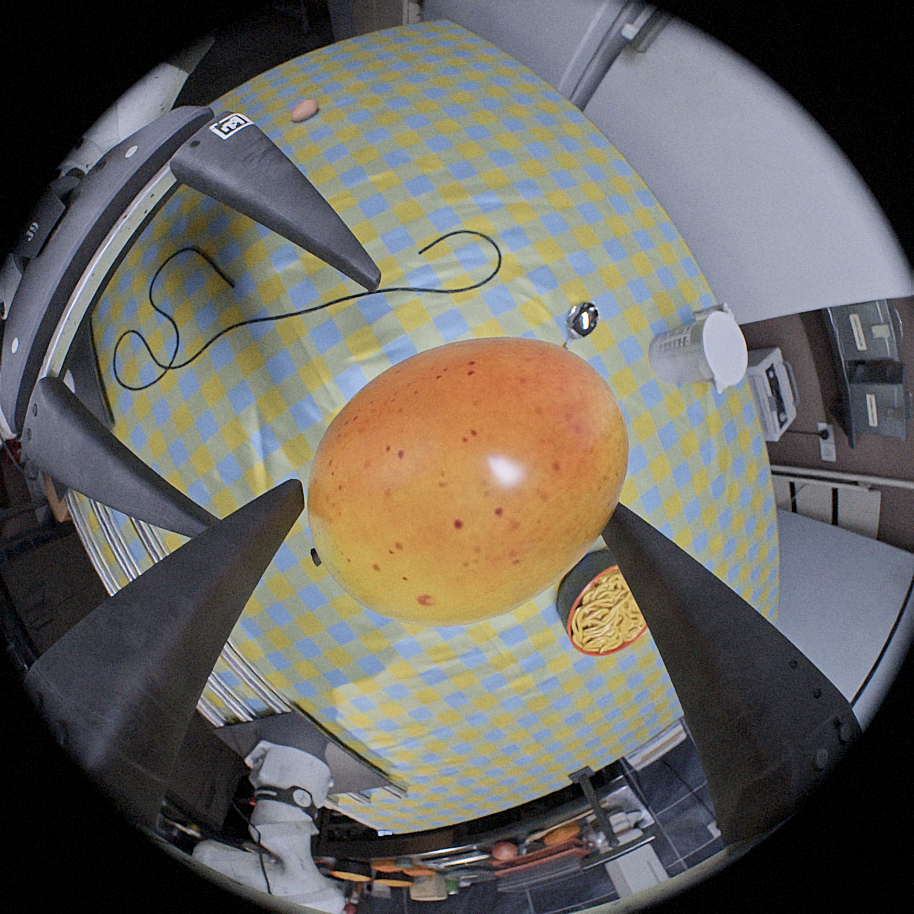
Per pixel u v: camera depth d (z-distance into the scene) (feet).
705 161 1.057
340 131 1.198
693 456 1.587
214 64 2.361
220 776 3.048
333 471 0.264
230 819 2.900
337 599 1.492
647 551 0.238
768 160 0.665
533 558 0.231
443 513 0.226
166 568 0.164
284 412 1.373
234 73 2.667
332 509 0.264
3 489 2.037
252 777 1.247
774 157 0.613
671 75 0.682
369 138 1.225
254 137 0.209
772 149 0.582
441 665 1.585
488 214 1.347
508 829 1.904
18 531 2.285
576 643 1.364
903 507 1.261
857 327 1.274
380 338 1.378
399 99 1.191
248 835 2.903
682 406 1.547
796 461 3.333
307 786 1.246
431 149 1.270
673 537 1.632
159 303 1.220
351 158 1.237
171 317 1.243
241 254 1.252
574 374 0.244
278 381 1.354
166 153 0.170
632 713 1.810
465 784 1.762
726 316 1.058
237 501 1.393
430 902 1.586
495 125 1.271
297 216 0.257
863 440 1.919
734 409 1.589
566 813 1.858
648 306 1.468
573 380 0.240
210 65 2.334
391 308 1.366
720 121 0.725
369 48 1.060
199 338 1.281
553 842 1.813
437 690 1.606
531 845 1.918
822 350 2.198
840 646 1.213
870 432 1.495
